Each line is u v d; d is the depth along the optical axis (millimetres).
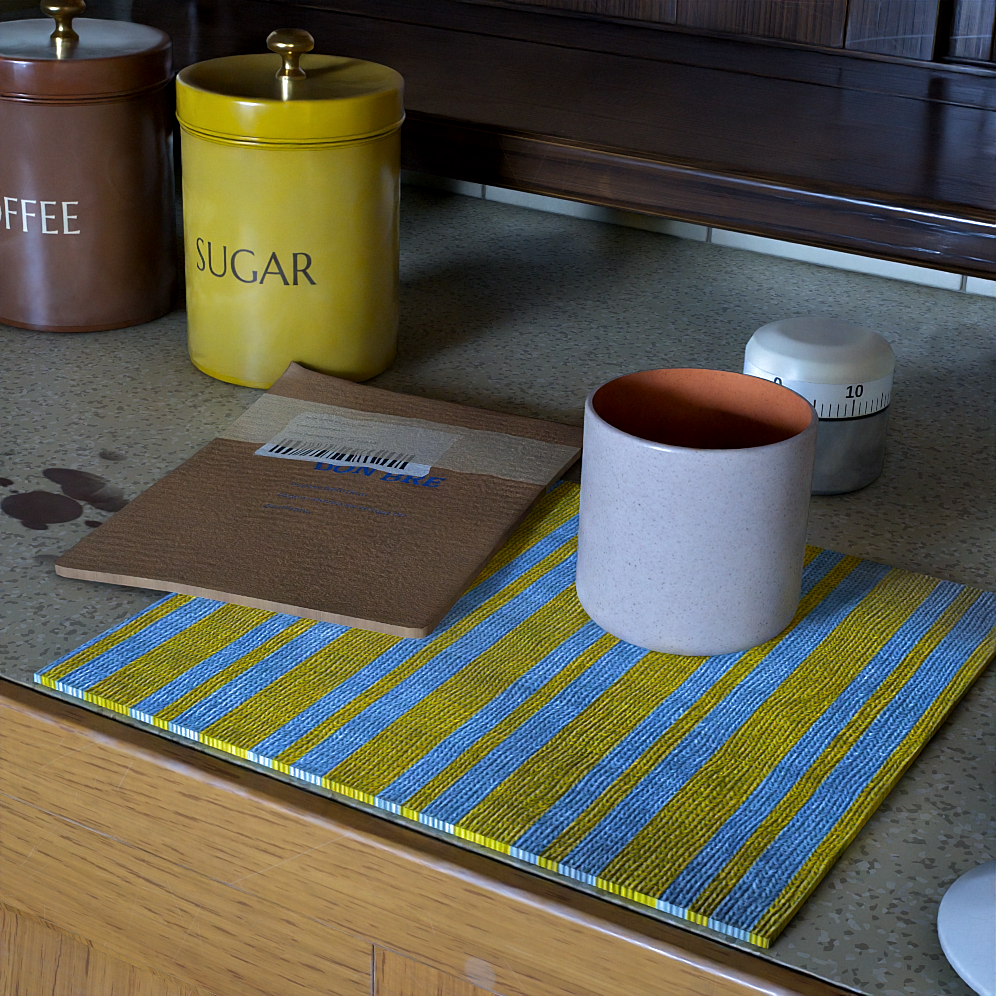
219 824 614
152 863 681
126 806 634
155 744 626
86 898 706
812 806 600
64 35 954
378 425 858
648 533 660
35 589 721
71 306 964
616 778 611
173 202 991
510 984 573
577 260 1109
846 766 621
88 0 1238
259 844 608
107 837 689
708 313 1032
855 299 1062
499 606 714
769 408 708
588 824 587
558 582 733
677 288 1069
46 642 685
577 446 847
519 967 569
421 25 1207
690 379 716
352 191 880
